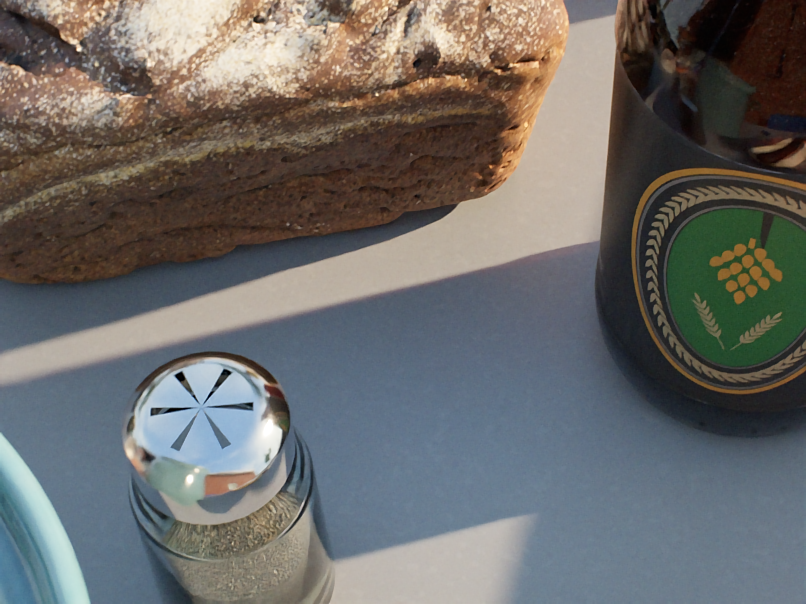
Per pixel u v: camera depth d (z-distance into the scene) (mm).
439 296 466
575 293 465
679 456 436
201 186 434
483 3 411
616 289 417
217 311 466
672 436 439
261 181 440
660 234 381
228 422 351
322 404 448
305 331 461
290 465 363
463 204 483
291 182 445
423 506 431
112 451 443
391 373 453
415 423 444
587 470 434
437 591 418
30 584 244
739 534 423
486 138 445
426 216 481
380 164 445
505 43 416
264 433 352
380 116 424
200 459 347
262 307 466
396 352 456
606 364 452
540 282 467
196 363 360
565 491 431
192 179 429
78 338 463
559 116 499
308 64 404
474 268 470
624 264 405
